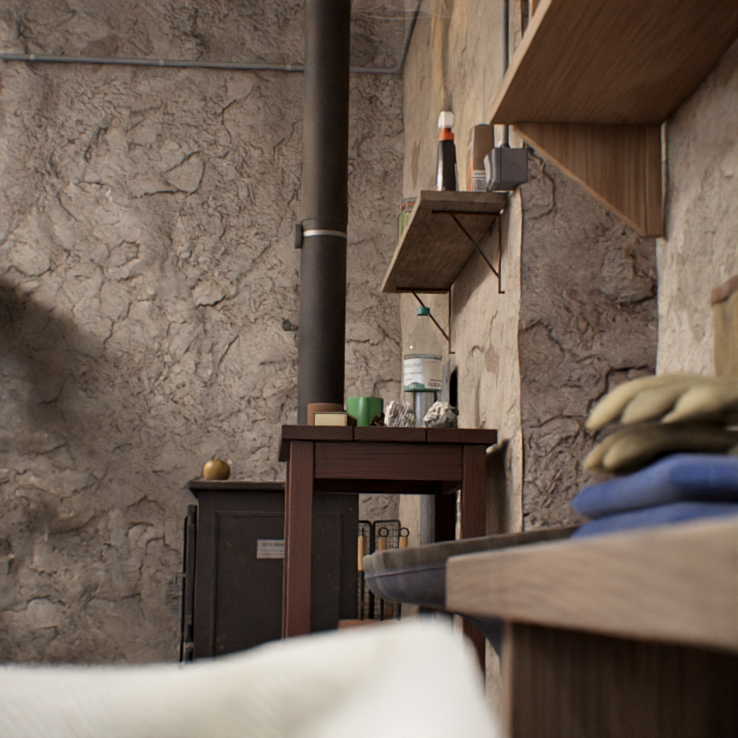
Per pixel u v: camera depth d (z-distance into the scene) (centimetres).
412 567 156.4
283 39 553.3
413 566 156.4
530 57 164.1
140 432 527.8
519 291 294.7
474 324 352.6
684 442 81.3
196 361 533.2
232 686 36.3
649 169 186.8
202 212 541.3
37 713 39.1
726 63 165.7
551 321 293.5
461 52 391.6
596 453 84.0
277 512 382.1
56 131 542.1
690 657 91.1
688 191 176.4
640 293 295.6
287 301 538.3
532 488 288.8
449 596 94.6
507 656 90.7
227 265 538.9
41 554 520.0
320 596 380.1
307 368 408.5
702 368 169.8
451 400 396.0
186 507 525.7
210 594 378.2
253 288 538.5
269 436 530.6
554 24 154.4
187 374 532.4
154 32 549.8
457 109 398.1
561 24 154.4
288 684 35.0
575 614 57.1
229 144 544.6
